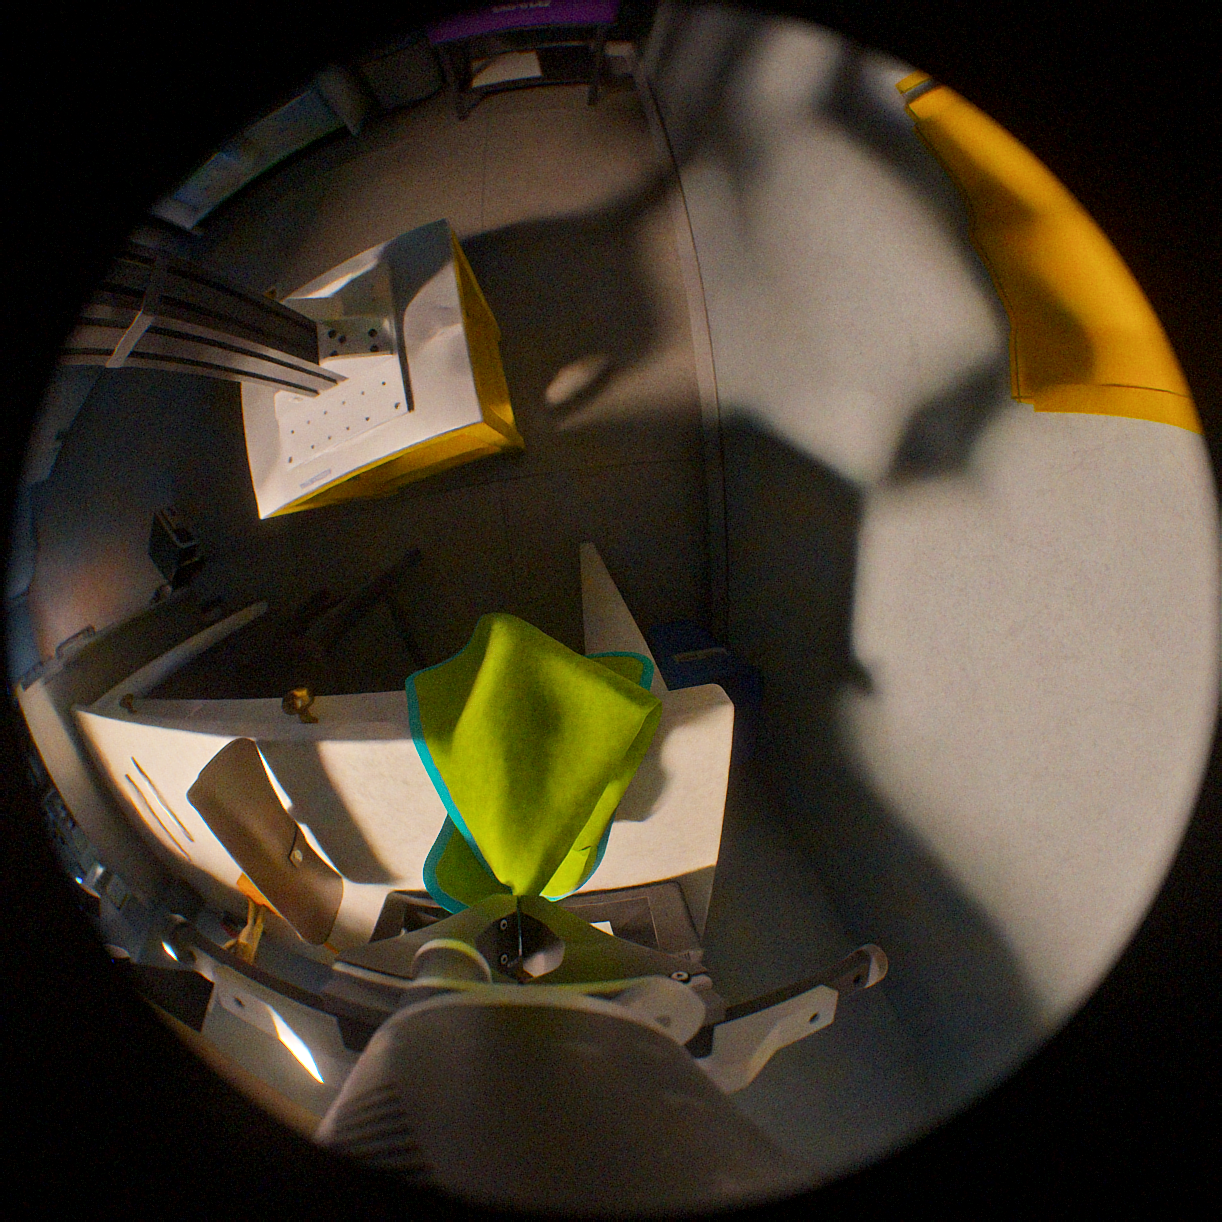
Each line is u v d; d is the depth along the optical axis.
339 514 0.794
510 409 0.665
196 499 0.667
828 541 0.468
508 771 0.153
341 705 0.273
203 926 0.227
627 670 0.216
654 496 0.889
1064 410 0.086
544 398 0.783
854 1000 0.257
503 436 0.521
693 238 0.587
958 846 0.225
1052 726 0.143
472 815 0.144
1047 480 0.136
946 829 0.249
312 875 0.166
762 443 0.598
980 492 0.210
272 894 0.124
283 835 0.152
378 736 0.173
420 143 0.397
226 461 0.663
